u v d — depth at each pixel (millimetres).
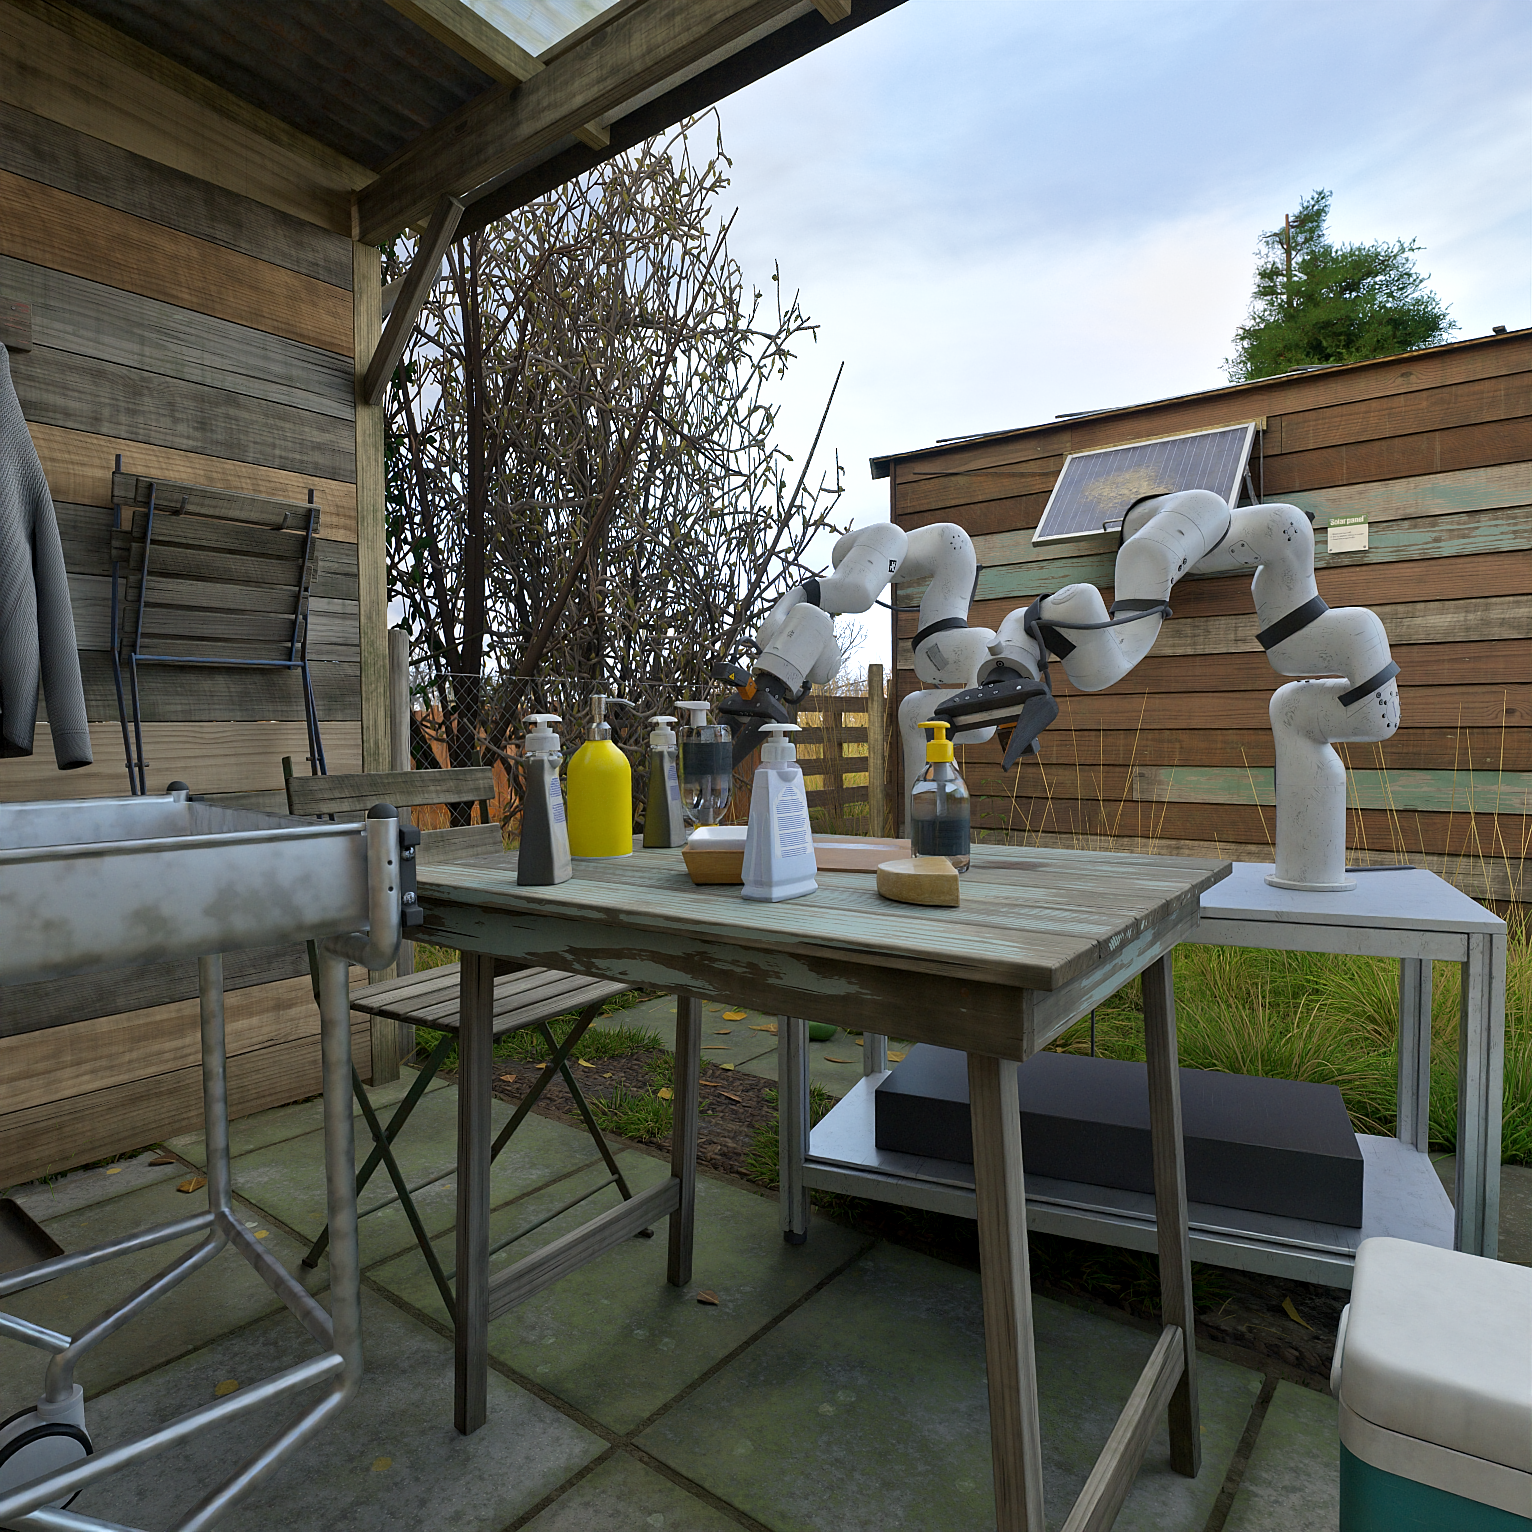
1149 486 3456
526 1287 1246
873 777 4369
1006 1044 688
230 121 2061
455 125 2166
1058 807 3968
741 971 825
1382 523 3241
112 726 1907
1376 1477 782
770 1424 1196
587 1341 1367
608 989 1523
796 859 911
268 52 1992
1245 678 3516
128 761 1849
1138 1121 1488
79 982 1865
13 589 1629
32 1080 1806
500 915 1008
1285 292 17101
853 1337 1368
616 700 1234
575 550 4115
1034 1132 1530
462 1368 1177
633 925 862
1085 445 3841
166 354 1971
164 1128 1987
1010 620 1281
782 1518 1050
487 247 4195
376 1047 2362
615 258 4093
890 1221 1697
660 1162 1938
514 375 4126
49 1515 746
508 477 3908
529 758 1006
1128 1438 925
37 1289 1492
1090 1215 1425
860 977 756
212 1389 1264
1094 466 3704
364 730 2329
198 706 2033
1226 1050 2247
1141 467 3557
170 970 1995
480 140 1998
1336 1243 1312
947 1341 1356
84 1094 1876
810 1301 1457
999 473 4072
